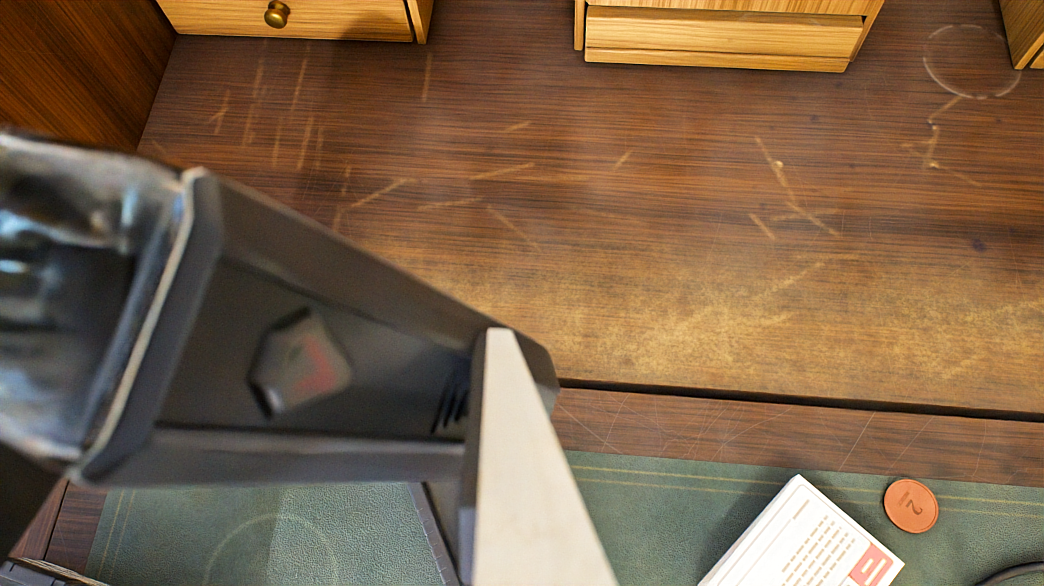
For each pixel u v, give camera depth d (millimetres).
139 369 57
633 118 489
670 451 403
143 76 500
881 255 442
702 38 480
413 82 509
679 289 439
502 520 77
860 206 456
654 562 381
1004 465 391
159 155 495
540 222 461
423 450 97
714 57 490
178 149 496
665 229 456
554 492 81
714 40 480
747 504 390
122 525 400
